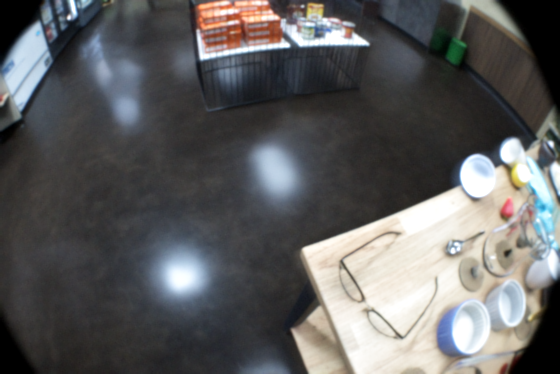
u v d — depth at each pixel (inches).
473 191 18.17
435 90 87.21
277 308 42.99
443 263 15.00
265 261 47.87
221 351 38.20
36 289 39.20
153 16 131.77
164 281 44.59
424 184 59.24
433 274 14.60
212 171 59.13
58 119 72.14
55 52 107.89
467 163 18.06
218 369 36.31
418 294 13.89
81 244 47.07
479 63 97.27
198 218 52.35
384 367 11.47
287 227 51.93
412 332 12.54
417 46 115.24
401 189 58.06
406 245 15.82
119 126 68.08
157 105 73.18
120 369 33.81
